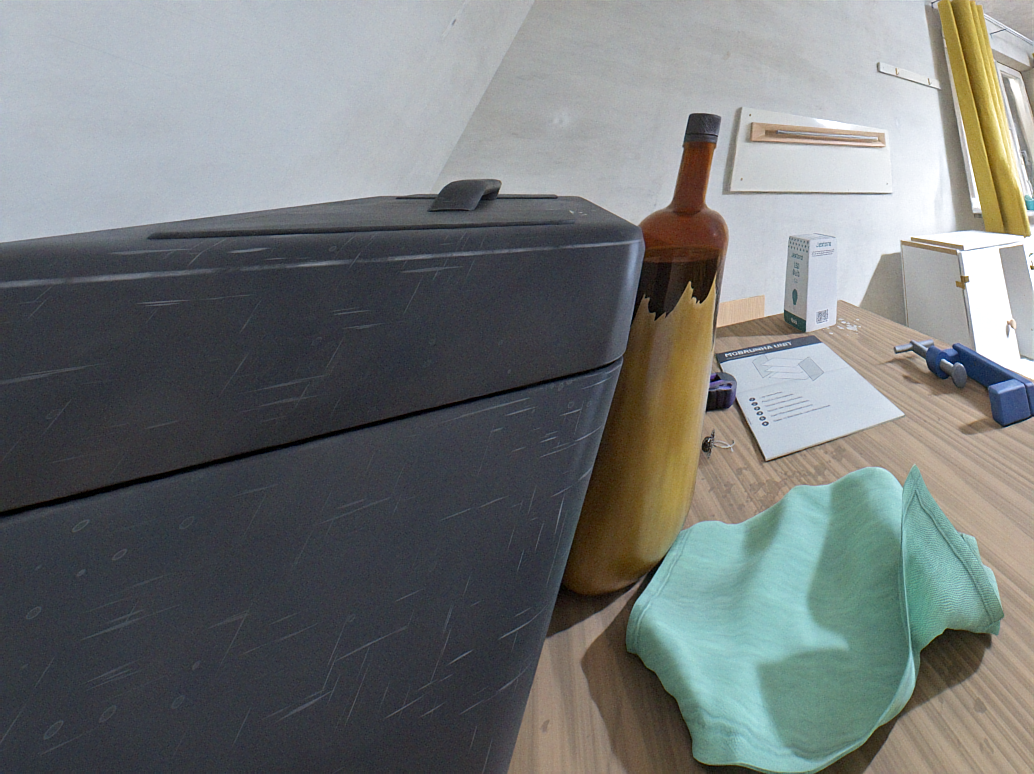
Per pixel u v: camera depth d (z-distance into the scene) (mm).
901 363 420
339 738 95
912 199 1754
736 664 149
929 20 2597
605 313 158
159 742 83
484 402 129
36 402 88
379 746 98
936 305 1301
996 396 323
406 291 128
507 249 149
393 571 107
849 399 342
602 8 1178
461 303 135
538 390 138
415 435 118
